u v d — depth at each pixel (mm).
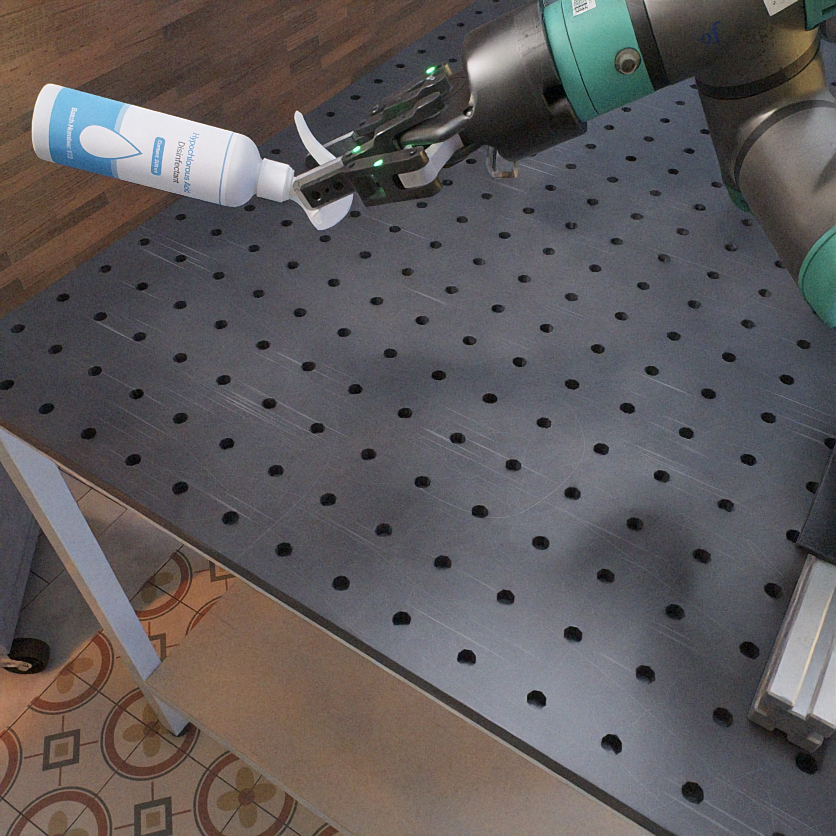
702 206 863
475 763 1059
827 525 531
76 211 764
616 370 694
